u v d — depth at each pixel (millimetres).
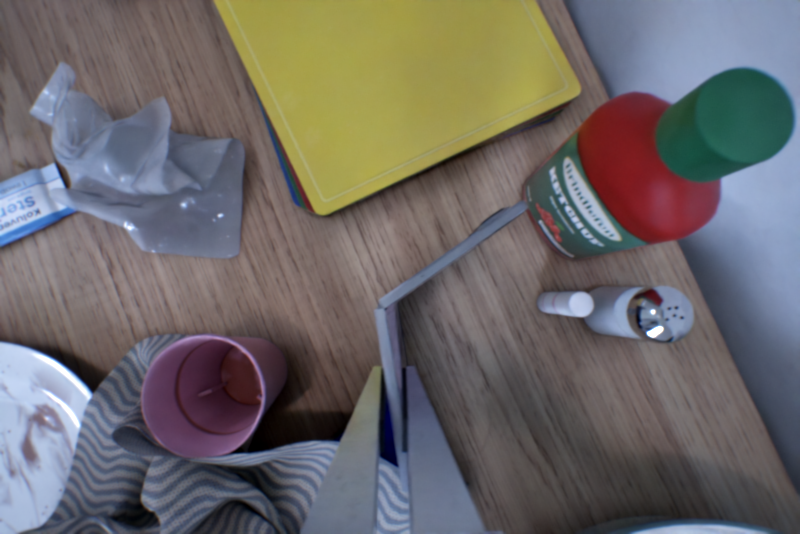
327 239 330
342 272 328
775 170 263
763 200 280
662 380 322
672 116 161
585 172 217
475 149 336
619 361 323
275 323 325
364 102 314
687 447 318
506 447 318
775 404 346
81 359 323
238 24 318
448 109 313
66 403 305
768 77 148
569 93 314
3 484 311
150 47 342
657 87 328
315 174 309
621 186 198
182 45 342
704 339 324
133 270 328
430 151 311
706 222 198
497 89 314
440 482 130
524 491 316
